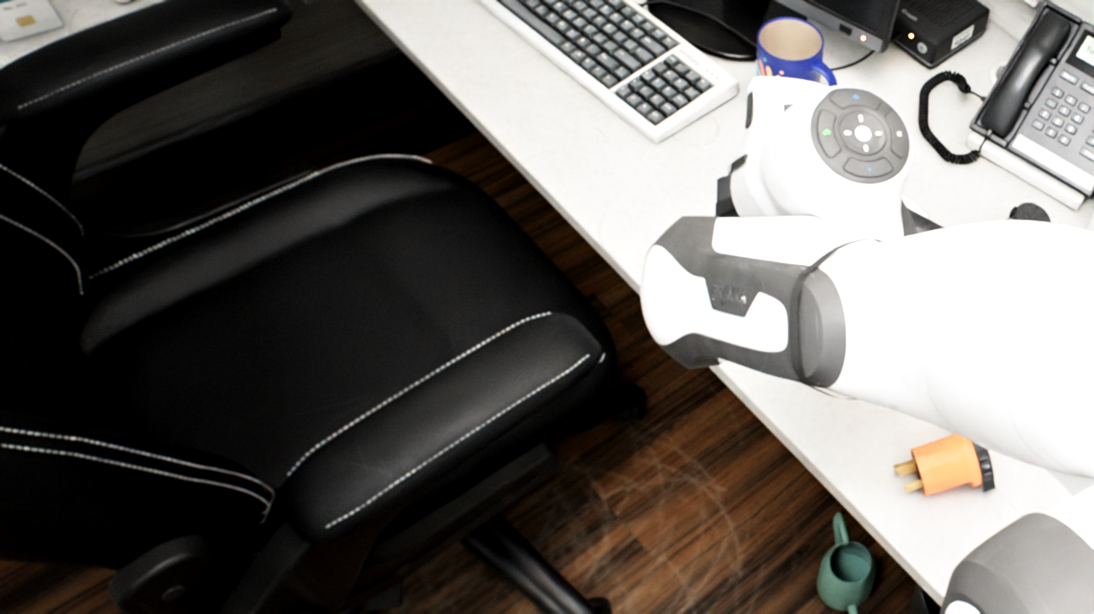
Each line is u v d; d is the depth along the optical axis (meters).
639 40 1.267
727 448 1.755
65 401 0.883
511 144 1.157
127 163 1.743
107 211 1.769
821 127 0.624
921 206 1.236
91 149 1.693
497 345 0.943
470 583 1.535
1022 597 0.308
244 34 1.118
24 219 0.986
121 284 1.124
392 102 2.044
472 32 1.247
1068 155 1.280
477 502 1.097
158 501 0.807
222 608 0.871
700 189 1.178
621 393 1.672
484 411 0.905
